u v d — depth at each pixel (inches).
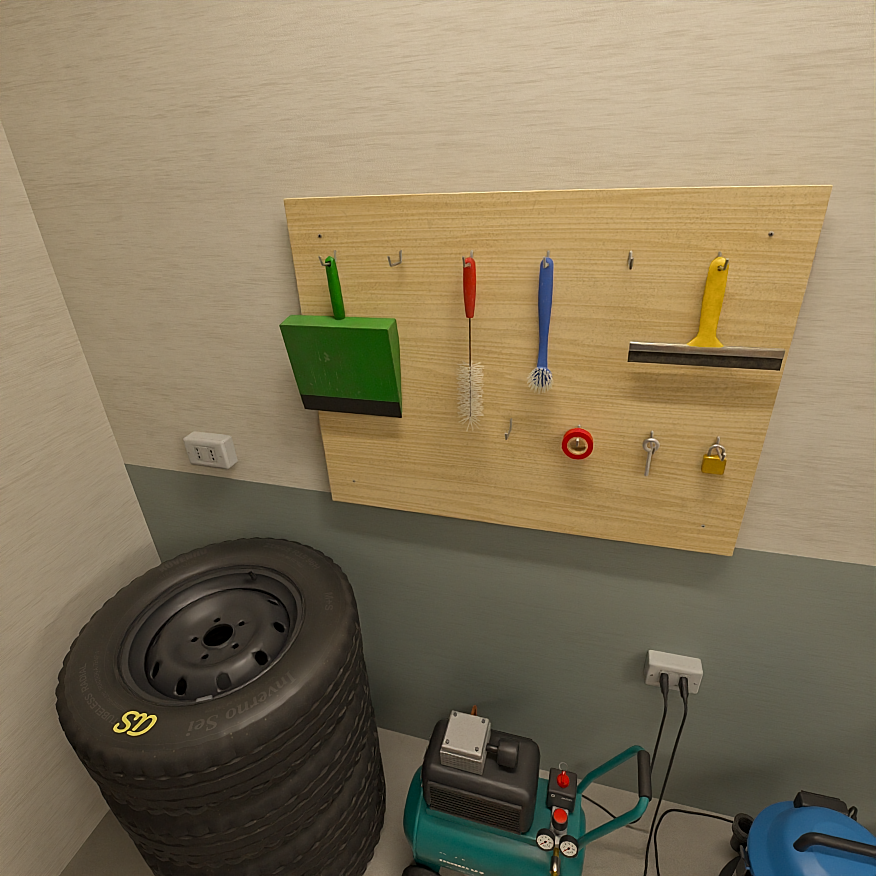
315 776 44.66
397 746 70.47
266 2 35.73
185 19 37.69
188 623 49.82
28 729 53.61
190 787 38.03
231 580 54.93
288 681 41.68
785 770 55.05
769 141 31.54
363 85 36.47
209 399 53.93
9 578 50.55
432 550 54.70
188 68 39.25
